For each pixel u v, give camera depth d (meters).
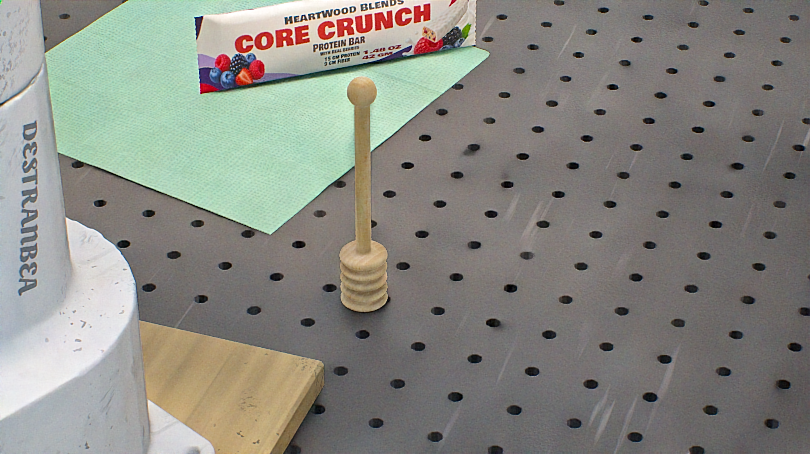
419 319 0.823
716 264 0.856
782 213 0.889
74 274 0.688
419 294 0.838
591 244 0.868
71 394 0.654
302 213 0.888
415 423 0.767
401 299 0.835
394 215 0.887
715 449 0.755
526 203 0.895
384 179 0.912
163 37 1.021
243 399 0.758
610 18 1.041
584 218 0.885
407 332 0.816
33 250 0.645
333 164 0.921
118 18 1.038
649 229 0.878
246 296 0.836
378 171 0.917
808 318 0.824
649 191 0.903
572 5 1.053
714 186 0.907
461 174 0.917
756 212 0.889
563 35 1.025
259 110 0.960
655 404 0.777
